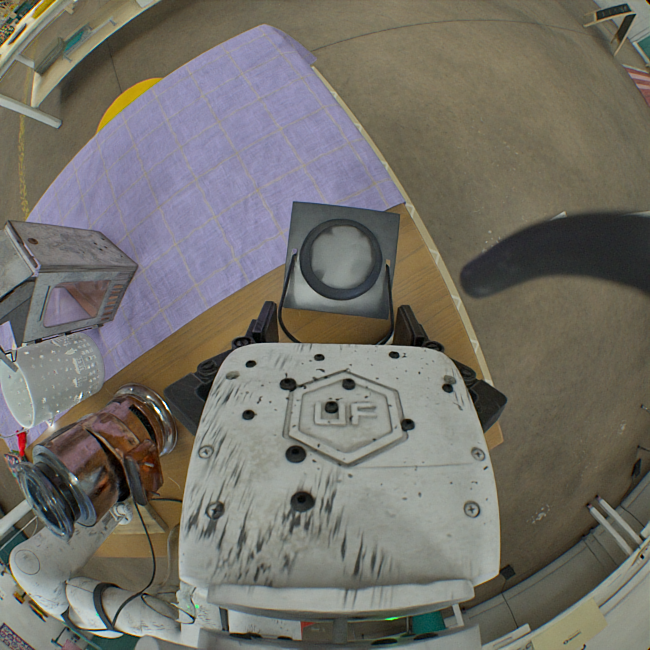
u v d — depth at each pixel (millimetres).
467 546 53
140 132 336
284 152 335
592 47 669
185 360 384
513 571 1283
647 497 988
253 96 323
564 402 1128
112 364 393
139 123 333
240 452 79
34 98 729
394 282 354
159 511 437
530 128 938
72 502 188
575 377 1106
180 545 57
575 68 787
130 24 894
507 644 642
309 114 324
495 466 1195
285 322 369
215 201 349
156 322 378
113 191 352
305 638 1565
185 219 354
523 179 990
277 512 63
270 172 340
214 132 334
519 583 1372
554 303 1063
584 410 1128
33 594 118
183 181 346
